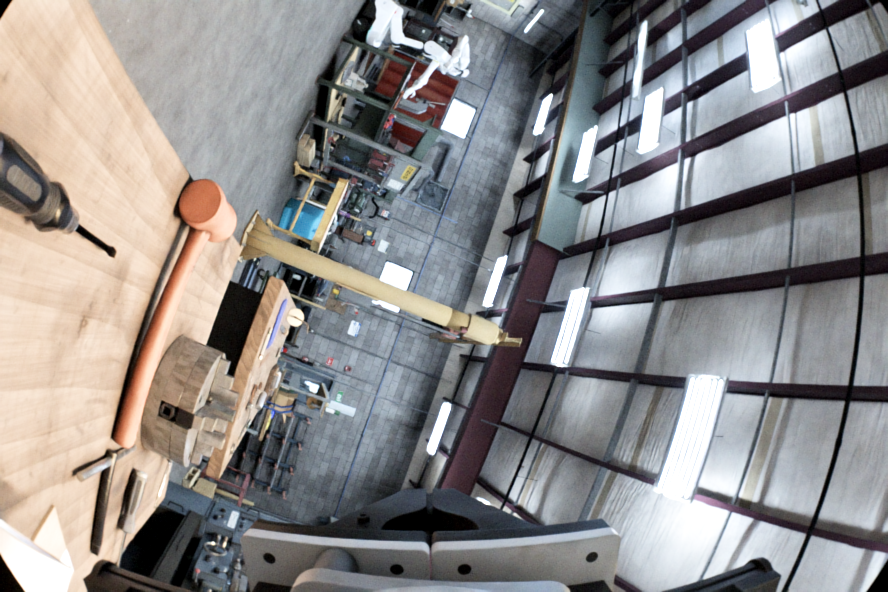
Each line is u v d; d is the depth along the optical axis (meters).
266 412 5.186
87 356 0.313
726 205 5.188
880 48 2.776
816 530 2.277
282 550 0.084
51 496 0.259
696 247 5.636
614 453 5.518
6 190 0.127
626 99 8.833
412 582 0.072
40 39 0.124
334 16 3.701
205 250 0.613
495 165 13.117
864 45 3.016
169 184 0.388
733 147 5.381
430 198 12.617
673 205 6.445
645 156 7.573
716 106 5.881
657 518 4.249
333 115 5.584
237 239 4.184
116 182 0.278
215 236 0.505
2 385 0.178
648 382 5.520
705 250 5.436
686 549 3.650
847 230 3.248
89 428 0.341
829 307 3.261
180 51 1.471
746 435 3.697
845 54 3.347
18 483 0.200
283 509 10.415
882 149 2.732
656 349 5.662
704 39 6.353
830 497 2.440
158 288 0.463
